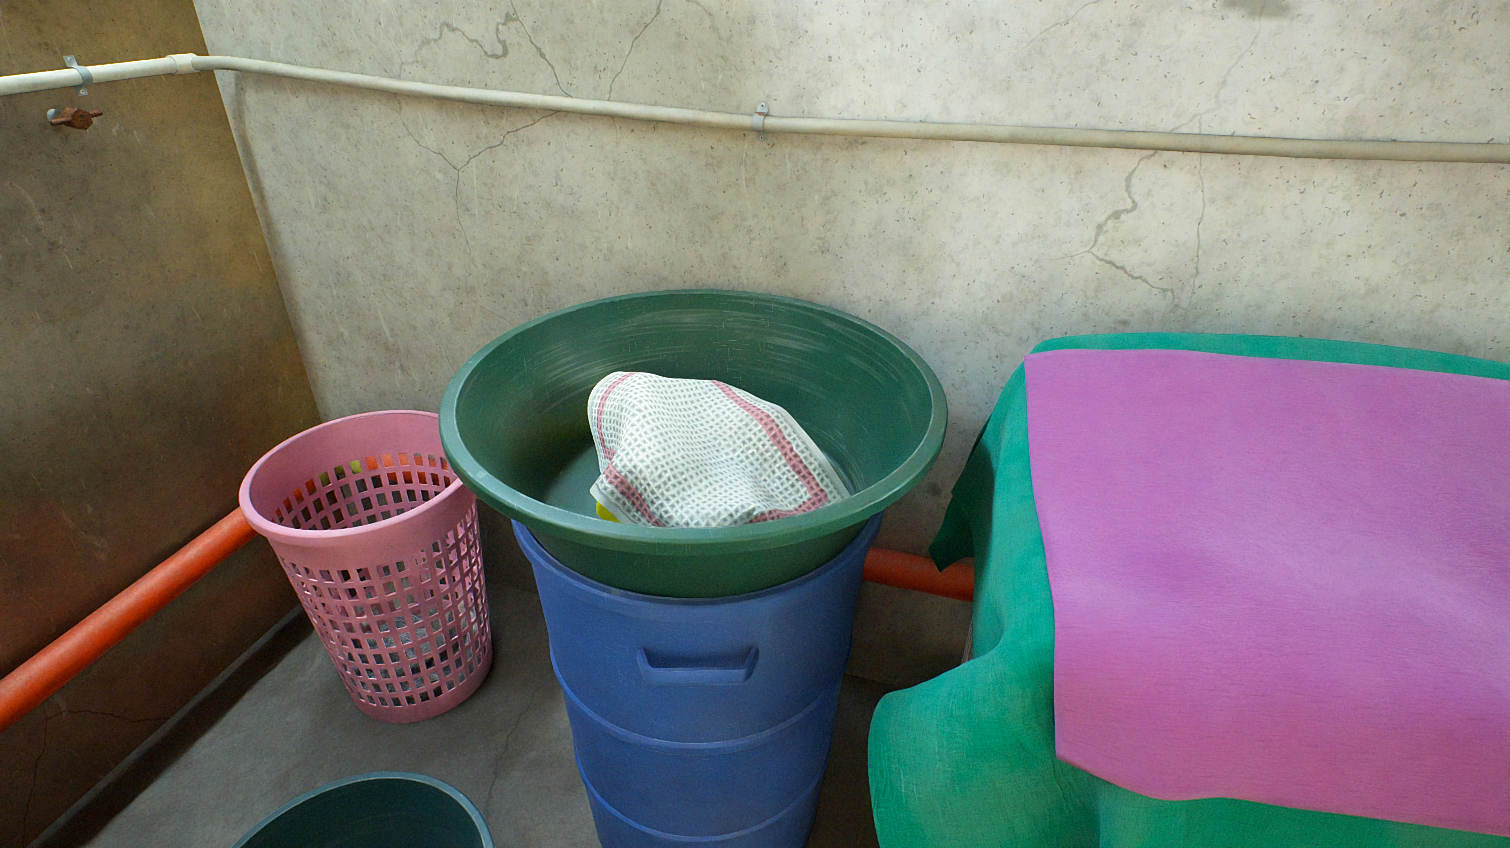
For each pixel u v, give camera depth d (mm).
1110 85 904
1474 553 635
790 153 1056
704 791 966
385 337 1451
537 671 1517
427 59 1145
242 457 1456
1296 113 863
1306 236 920
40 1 1019
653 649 819
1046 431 774
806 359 1086
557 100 1095
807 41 979
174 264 1265
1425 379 773
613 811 1058
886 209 1055
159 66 1152
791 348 1096
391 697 1361
